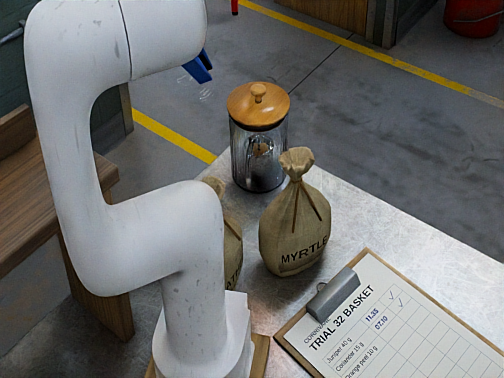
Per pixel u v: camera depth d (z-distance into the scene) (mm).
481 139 2789
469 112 2936
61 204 592
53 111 541
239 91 1117
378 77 3163
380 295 959
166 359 783
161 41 557
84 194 584
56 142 555
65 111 542
